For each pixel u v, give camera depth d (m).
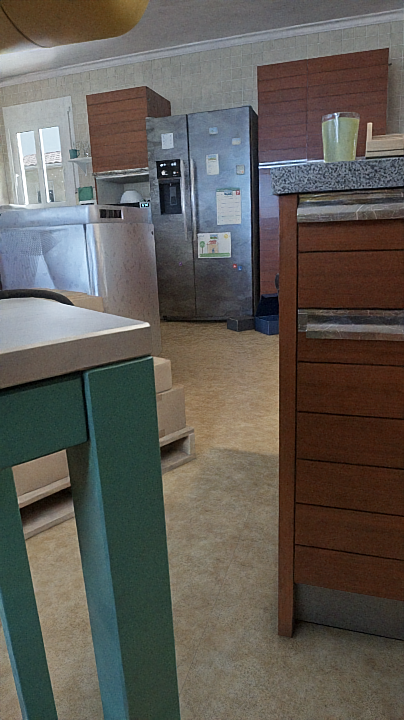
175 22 3.822
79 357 0.201
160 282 4.249
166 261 4.178
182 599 1.048
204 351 3.256
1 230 2.471
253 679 0.848
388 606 0.900
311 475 0.823
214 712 0.790
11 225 2.461
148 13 3.640
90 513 0.234
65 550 1.231
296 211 0.717
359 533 0.824
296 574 0.887
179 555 1.195
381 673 0.846
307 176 0.688
